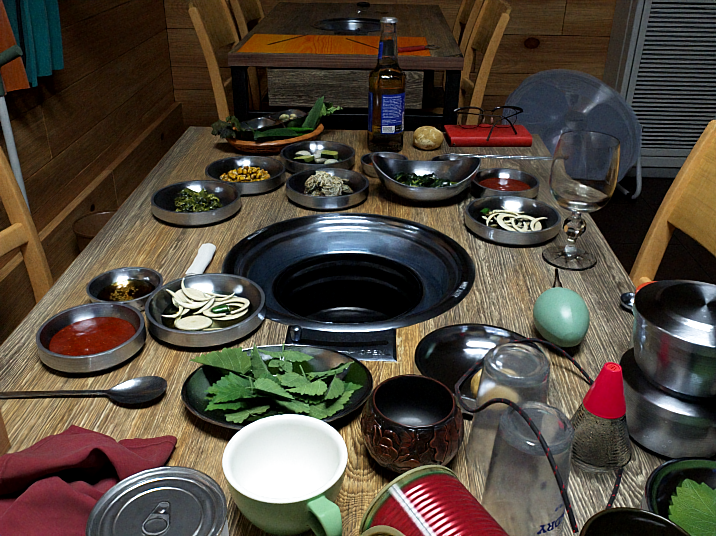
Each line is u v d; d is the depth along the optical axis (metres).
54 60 2.052
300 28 2.606
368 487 0.582
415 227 1.037
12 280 1.923
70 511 0.534
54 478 0.550
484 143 1.375
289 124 1.378
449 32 2.564
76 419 0.653
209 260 0.921
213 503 0.425
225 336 0.748
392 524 0.457
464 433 0.642
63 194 2.296
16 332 0.781
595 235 1.024
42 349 0.706
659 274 2.440
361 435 0.638
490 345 0.755
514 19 3.258
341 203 1.084
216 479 0.588
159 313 0.799
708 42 3.018
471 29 2.773
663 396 0.592
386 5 3.188
